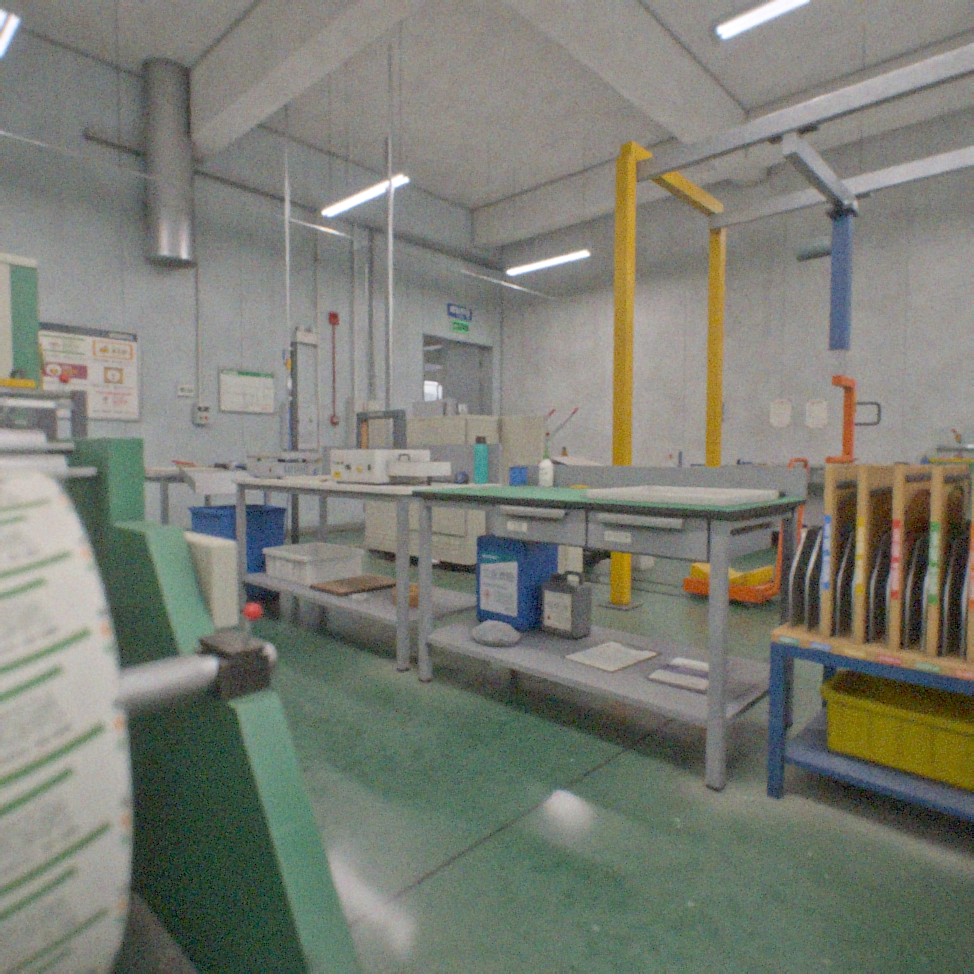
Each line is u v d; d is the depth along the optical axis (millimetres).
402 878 1420
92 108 5734
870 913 1317
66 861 589
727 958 1198
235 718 957
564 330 9015
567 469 2866
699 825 1628
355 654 3010
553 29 4580
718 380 4859
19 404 1471
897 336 6283
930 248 6080
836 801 1744
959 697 1794
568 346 8976
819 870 1453
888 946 1228
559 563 4516
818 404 6789
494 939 1243
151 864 1218
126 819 625
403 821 1641
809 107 3241
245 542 3790
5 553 641
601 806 1715
